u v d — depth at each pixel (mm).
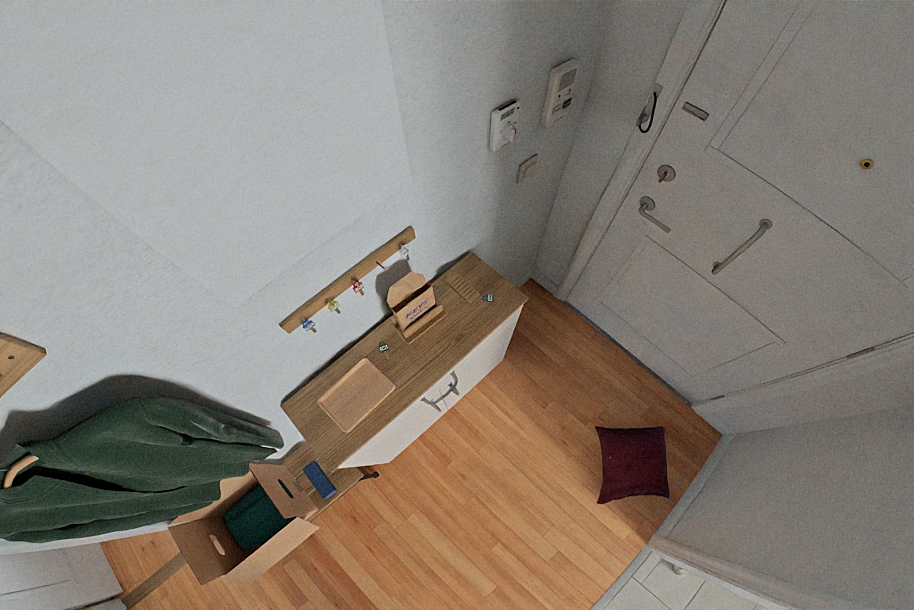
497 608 1353
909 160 512
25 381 373
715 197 963
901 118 483
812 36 522
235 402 837
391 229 842
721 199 951
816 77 567
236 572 962
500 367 1922
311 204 609
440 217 965
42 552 1083
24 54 199
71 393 448
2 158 233
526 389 1861
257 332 730
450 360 1058
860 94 520
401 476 1661
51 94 237
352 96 511
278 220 578
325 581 1411
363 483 1643
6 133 225
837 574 614
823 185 694
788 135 691
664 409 1775
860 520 673
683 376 1676
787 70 603
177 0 267
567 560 1447
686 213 1084
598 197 1343
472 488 1629
